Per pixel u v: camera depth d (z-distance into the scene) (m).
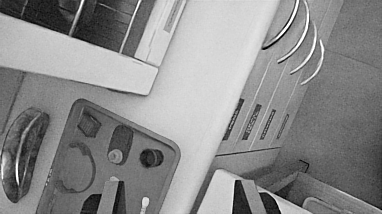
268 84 0.829
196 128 0.632
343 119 1.356
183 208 0.635
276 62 0.814
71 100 0.745
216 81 0.623
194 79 0.639
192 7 0.650
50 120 0.764
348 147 1.343
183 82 0.647
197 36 0.643
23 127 0.779
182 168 0.637
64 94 0.754
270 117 0.974
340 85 1.368
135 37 0.632
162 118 0.659
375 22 1.331
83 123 0.705
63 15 0.609
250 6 0.608
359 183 1.319
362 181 1.315
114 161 0.673
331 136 1.370
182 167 0.638
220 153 0.728
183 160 0.638
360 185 1.317
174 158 0.621
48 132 0.765
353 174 1.329
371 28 1.336
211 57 0.630
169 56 0.662
